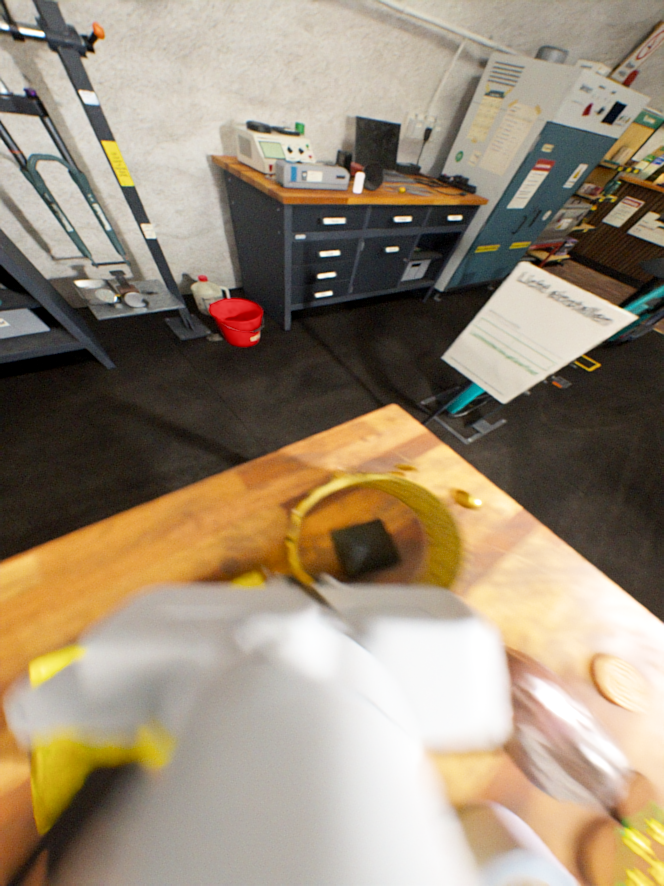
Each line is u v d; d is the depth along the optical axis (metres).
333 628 0.122
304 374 1.642
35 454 1.115
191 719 0.069
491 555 0.361
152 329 1.670
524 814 0.232
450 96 1.634
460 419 1.619
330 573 0.318
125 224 1.446
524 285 0.696
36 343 1.197
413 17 1.223
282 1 1.045
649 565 1.245
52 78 0.979
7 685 0.230
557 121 1.438
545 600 0.337
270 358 1.679
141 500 1.073
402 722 0.076
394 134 1.557
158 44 1.012
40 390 1.296
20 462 1.088
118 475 1.117
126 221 1.438
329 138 1.547
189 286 1.906
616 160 2.628
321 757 0.053
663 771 0.261
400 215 1.510
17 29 0.699
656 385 2.199
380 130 1.513
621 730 0.275
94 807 0.051
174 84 1.123
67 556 0.289
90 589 0.276
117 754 0.062
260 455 1.272
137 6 0.922
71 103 1.046
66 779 0.057
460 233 1.889
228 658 0.090
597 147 1.756
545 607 0.333
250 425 1.363
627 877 0.216
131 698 0.095
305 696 0.068
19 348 1.166
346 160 1.256
